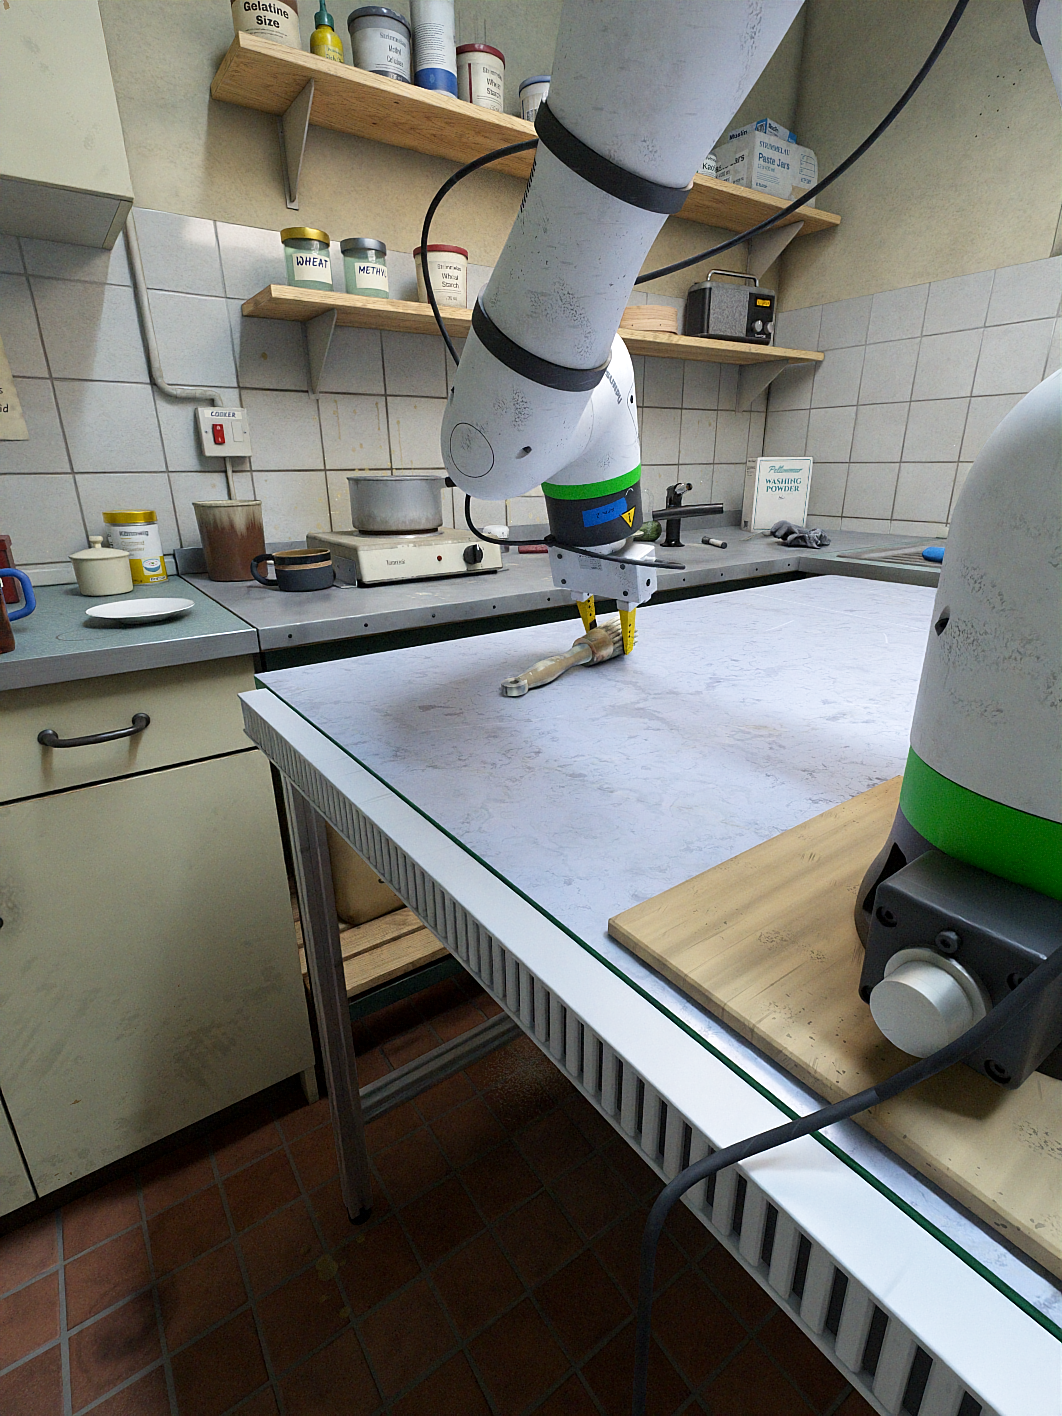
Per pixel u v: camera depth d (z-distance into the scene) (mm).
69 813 890
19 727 834
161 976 1017
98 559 1145
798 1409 857
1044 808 245
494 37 1463
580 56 370
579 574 783
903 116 1757
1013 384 1680
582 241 432
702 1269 1003
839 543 1790
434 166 1464
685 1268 1005
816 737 597
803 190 1823
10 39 866
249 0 1116
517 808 480
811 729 615
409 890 447
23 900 888
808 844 413
